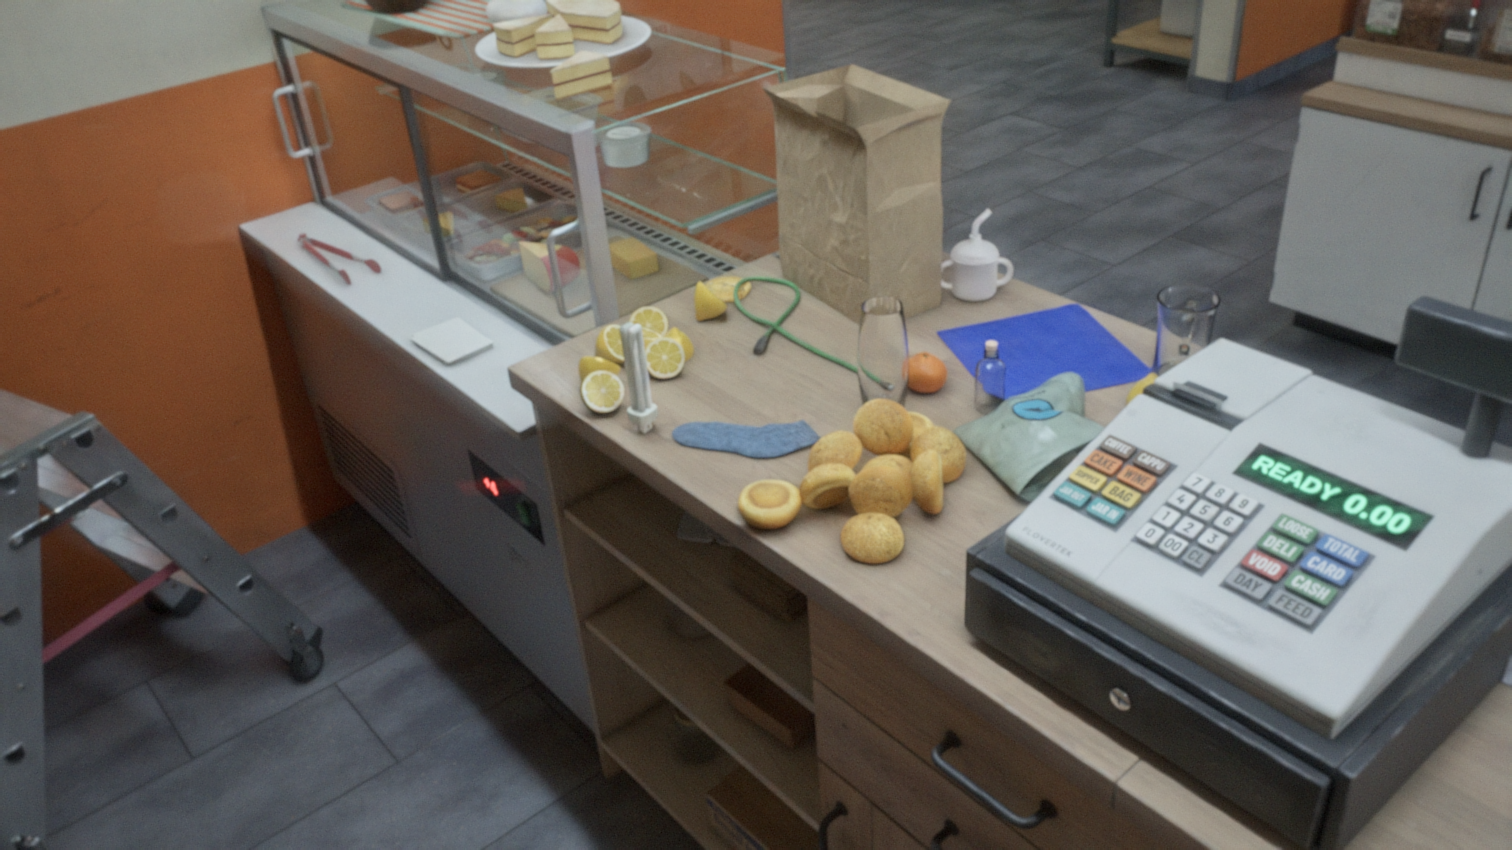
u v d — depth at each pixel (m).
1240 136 4.908
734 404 1.744
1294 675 1.053
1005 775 1.299
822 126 1.815
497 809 2.337
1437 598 1.072
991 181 4.710
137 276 2.661
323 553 3.046
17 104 2.402
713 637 2.106
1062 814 1.248
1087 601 1.195
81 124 2.485
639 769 2.253
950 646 1.307
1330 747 1.027
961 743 1.340
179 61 2.557
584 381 1.731
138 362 2.730
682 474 1.608
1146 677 1.126
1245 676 1.077
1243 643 1.087
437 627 2.784
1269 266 3.962
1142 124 5.097
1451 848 1.060
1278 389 1.302
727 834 2.087
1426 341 1.164
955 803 1.397
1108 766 1.159
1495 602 1.156
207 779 2.454
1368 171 3.203
